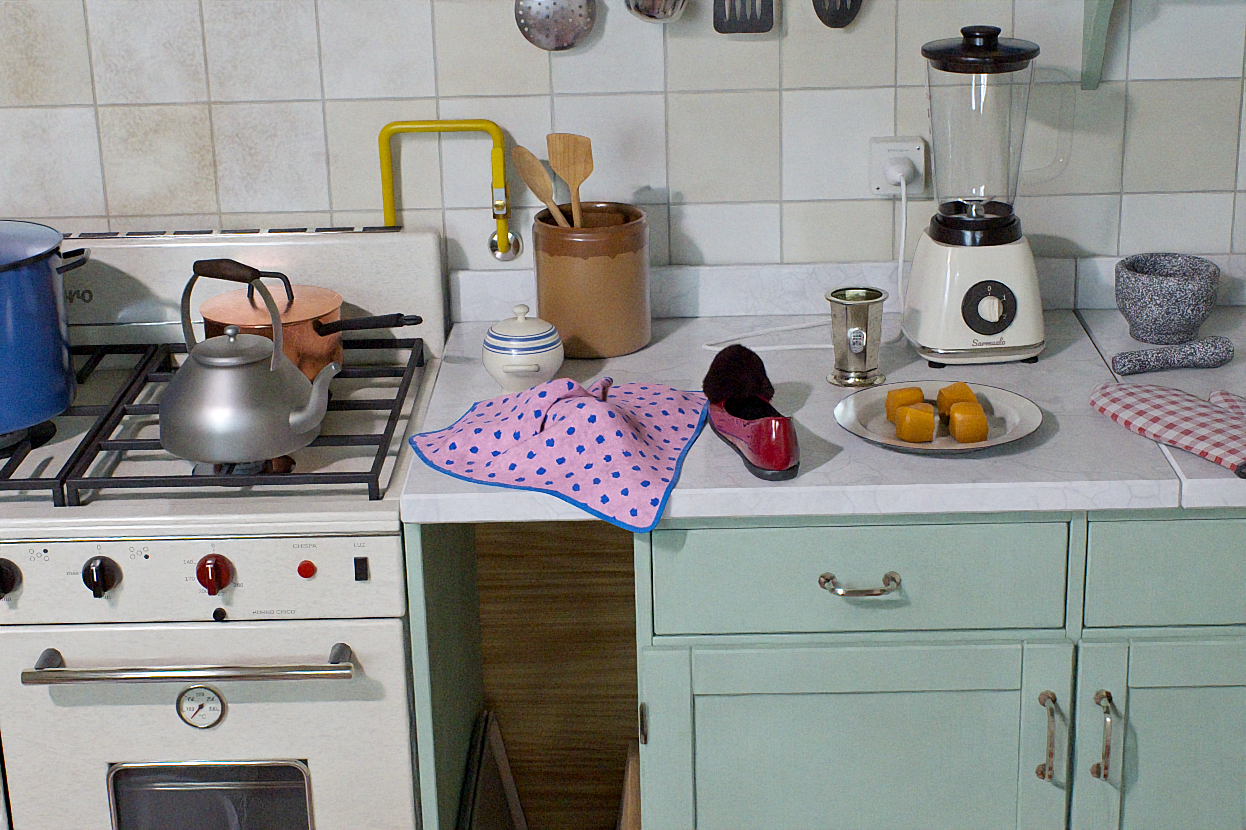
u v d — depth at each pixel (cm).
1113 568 238.0
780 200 290.3
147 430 267.1
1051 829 246.4
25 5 282.9
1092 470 235.4
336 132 287.9
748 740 244.2
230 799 279.0
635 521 232.5
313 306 270.2
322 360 270.2
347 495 244.6
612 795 317.2
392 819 249.3
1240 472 229.5
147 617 241.4
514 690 311.9
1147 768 244.6
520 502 233.7
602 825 318.9
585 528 303.5
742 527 237.0
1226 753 243.9
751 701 242.6
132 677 237.5
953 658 239.6
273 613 240.9
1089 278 290.0
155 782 255.8
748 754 244.7
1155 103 285.2
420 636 241.8
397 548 238.3
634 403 252.0
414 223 291.8
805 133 287.1
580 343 275.6
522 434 241.9
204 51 284.8
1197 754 244.0
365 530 237.6
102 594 237.7
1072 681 240.6
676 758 244.1
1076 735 242.7
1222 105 285.1
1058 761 243.6
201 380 244.4
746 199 290.1
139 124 287.9
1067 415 252.2
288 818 274.0
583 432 237.3
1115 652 239.1
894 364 271.6
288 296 271.8
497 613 307.9
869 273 290.2
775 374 269.1
